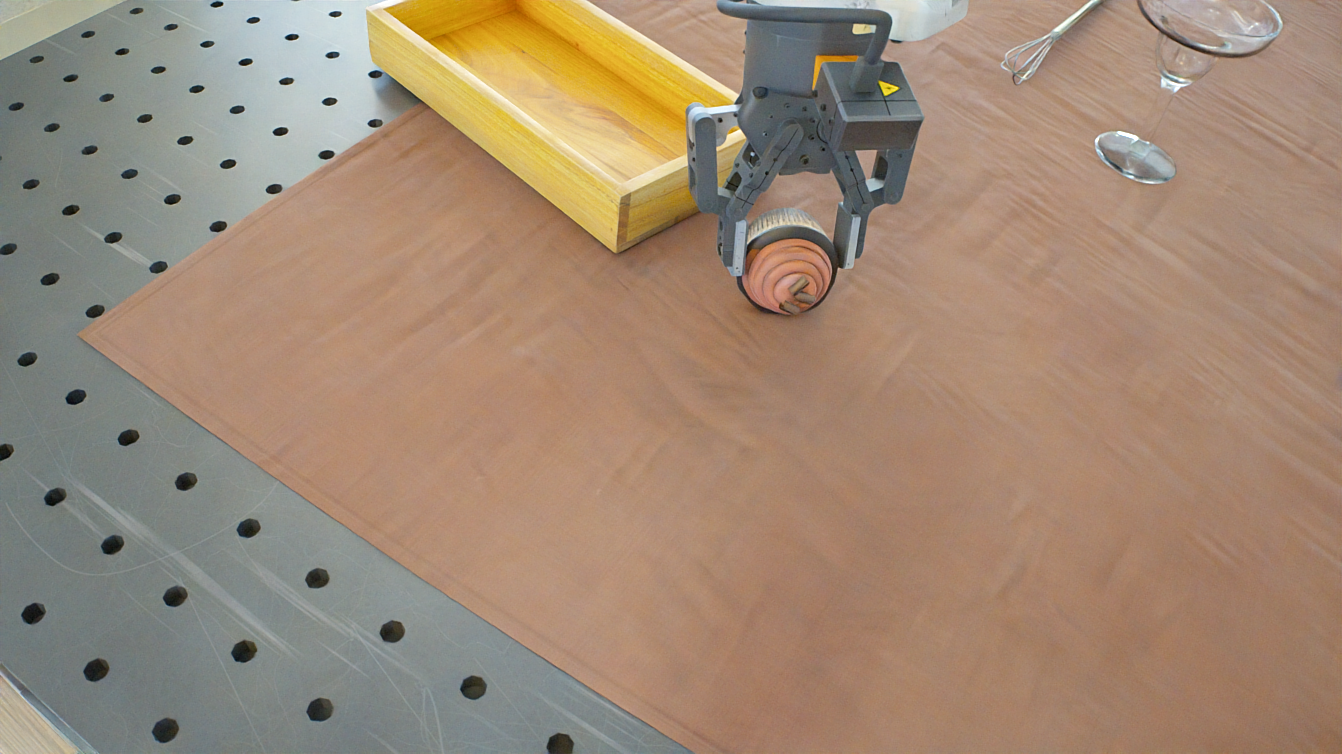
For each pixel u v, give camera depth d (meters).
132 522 0.498
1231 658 0.511
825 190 0.746
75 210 0.659
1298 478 0.604
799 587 0.517
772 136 0.565
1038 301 0.689
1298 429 0.634
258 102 0.752
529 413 0.575
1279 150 0.877
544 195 0.697
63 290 0.600
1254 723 0.486
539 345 0.611
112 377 0.559
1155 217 0.776
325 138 0.729
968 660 0.498
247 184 0.686
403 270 0.642
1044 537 0.554
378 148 0.725
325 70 0.790
